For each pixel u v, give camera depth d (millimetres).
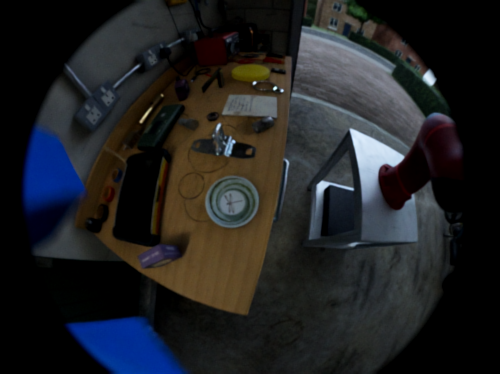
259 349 712
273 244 1020
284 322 802
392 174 356
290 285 910
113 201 313
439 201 110
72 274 253
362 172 428
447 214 731
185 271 255
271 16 513
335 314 769
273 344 725
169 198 306
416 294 598
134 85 336
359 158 447
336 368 494
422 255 756
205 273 254
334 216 810
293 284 911
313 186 997
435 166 116
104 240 276
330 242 574
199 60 483
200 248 270
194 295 238
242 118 370
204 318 837
